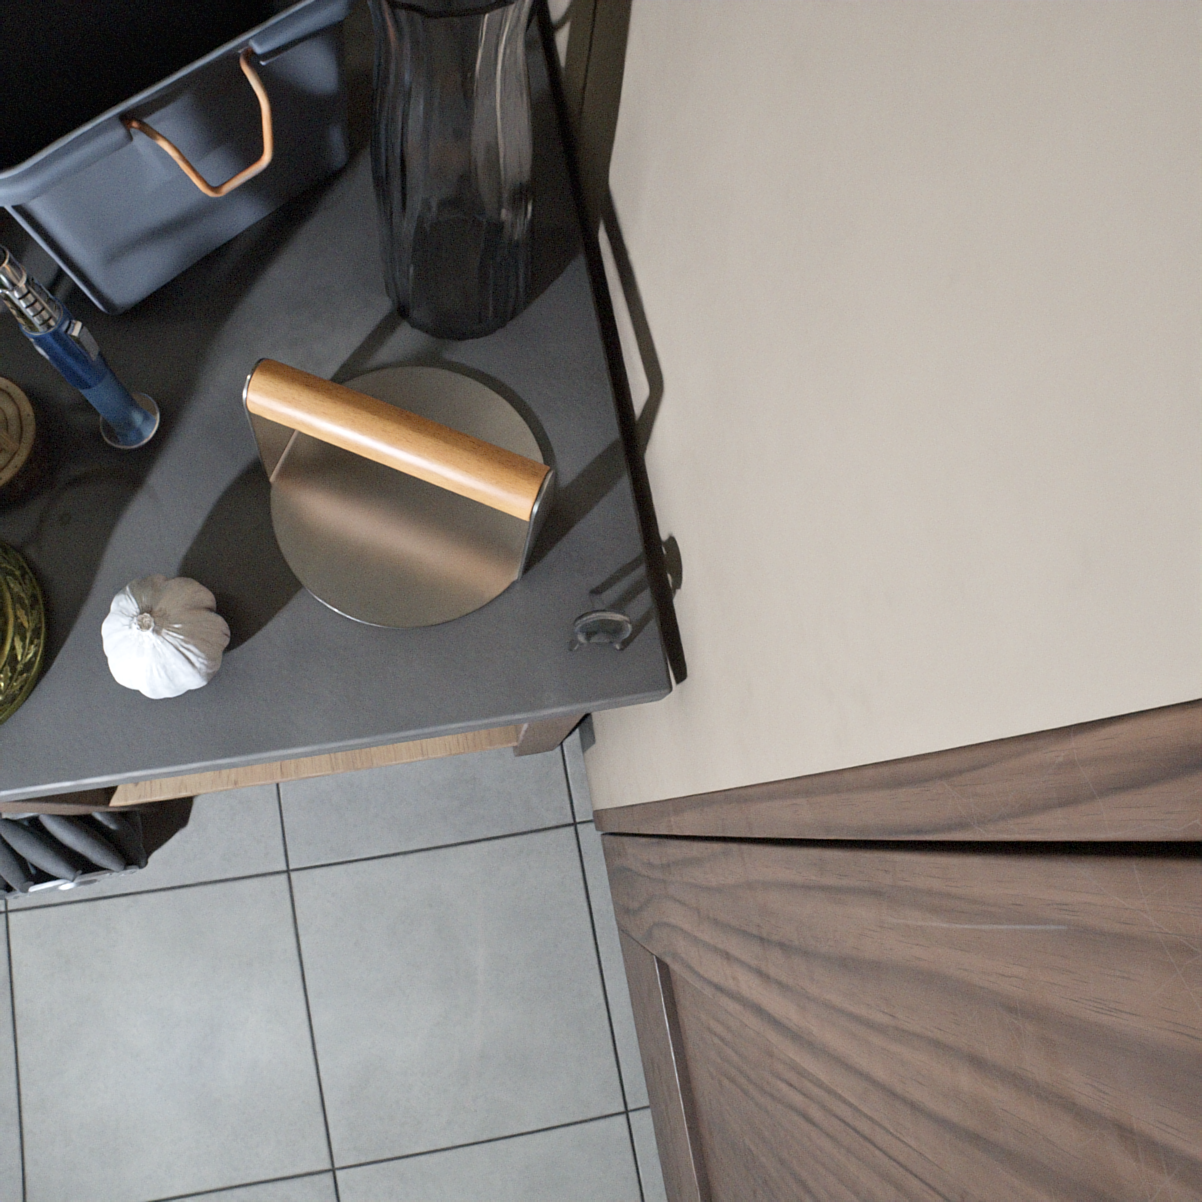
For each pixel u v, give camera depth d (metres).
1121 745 0.143
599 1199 0.834
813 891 0.312
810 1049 0.337
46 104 0.404
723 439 0.335
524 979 0.879
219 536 0.427
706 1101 0.616
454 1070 0.849
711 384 0.339
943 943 0.220
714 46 0.276
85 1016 0.815
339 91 0.424
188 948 0.844
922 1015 0.236
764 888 0.371
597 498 0.455
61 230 0.365
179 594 0.379
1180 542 0.126
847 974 0.289
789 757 0.314
